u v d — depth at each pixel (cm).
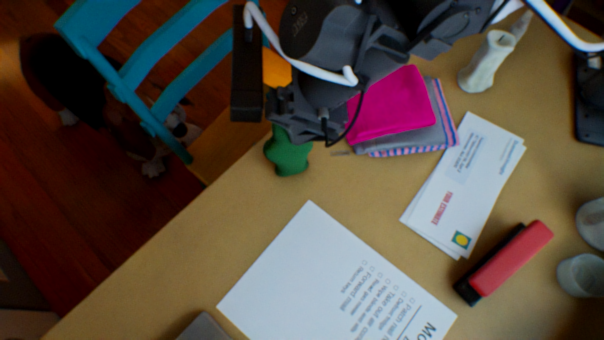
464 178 63.2
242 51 36.6
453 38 32.0
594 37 74.4
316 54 30.7
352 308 56.0
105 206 140.3
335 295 56.8
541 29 75.3
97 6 60.2
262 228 60.9
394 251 59.2
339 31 30.2
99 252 133.9
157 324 55.7
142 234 136.1
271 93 40.6
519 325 54.9
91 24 60.6
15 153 149.2
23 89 160.7
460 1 29.1
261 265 58.6
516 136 66.0
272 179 64.1
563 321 55.0
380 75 36.3
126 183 143.6
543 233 53.9
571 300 56.0
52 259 133.2
